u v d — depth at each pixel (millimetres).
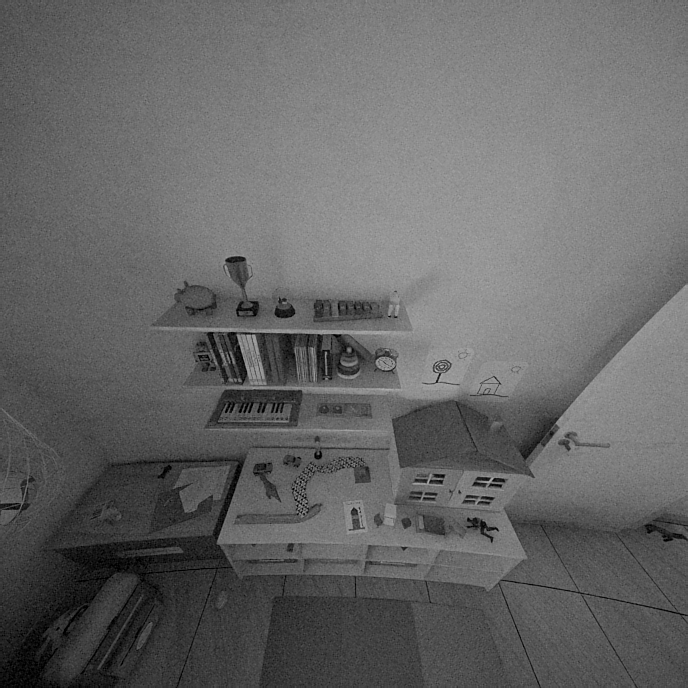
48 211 991
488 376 1410
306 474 1682
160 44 754
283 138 836
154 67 775
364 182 894
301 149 849
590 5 720
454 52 743
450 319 1204
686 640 1743
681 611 1822
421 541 1441
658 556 1997
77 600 1792
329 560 1754
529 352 1310
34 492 1245
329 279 1097
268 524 1491
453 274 1077
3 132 881
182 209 960
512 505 1897
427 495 1493
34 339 1320
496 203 930
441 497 1491
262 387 1157
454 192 910
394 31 724
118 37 755
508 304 1156
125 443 1827
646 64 775
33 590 1655
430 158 857
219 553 1792
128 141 863
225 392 1467
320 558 1596
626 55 764
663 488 1684
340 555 1604
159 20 734
